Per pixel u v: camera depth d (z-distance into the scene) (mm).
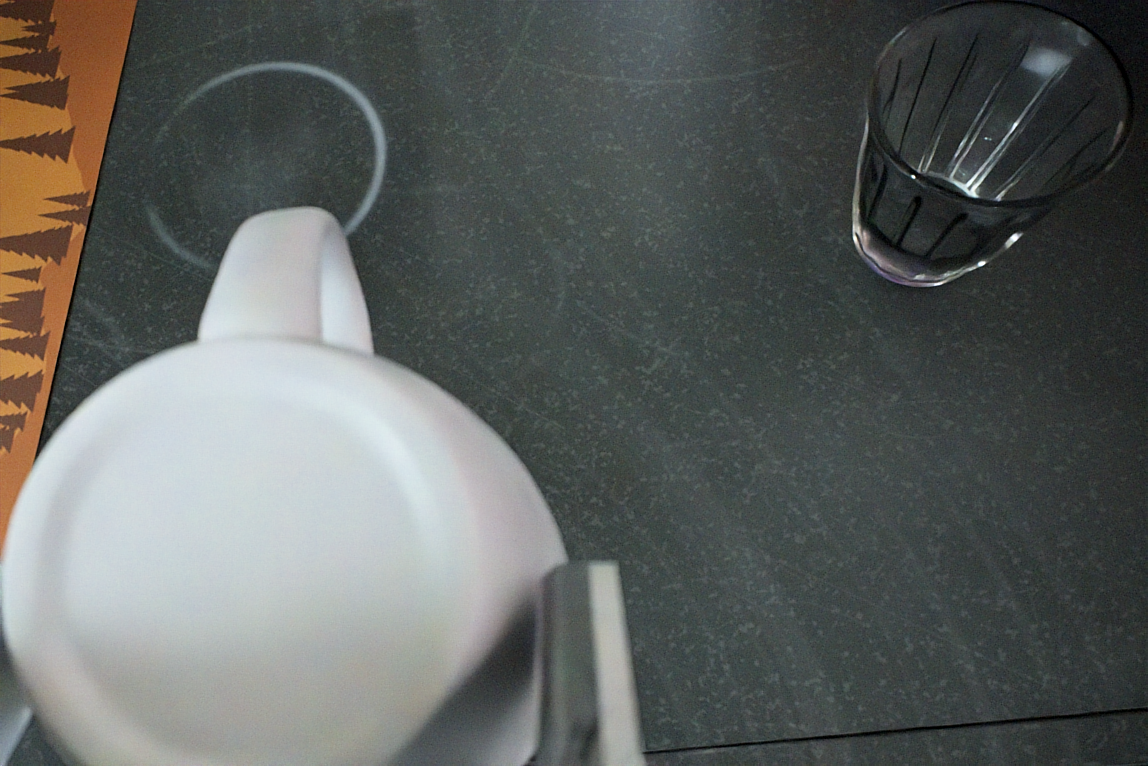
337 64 404
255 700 111
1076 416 325
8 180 407
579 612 112
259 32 413
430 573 112
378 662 111
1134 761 294
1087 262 340
